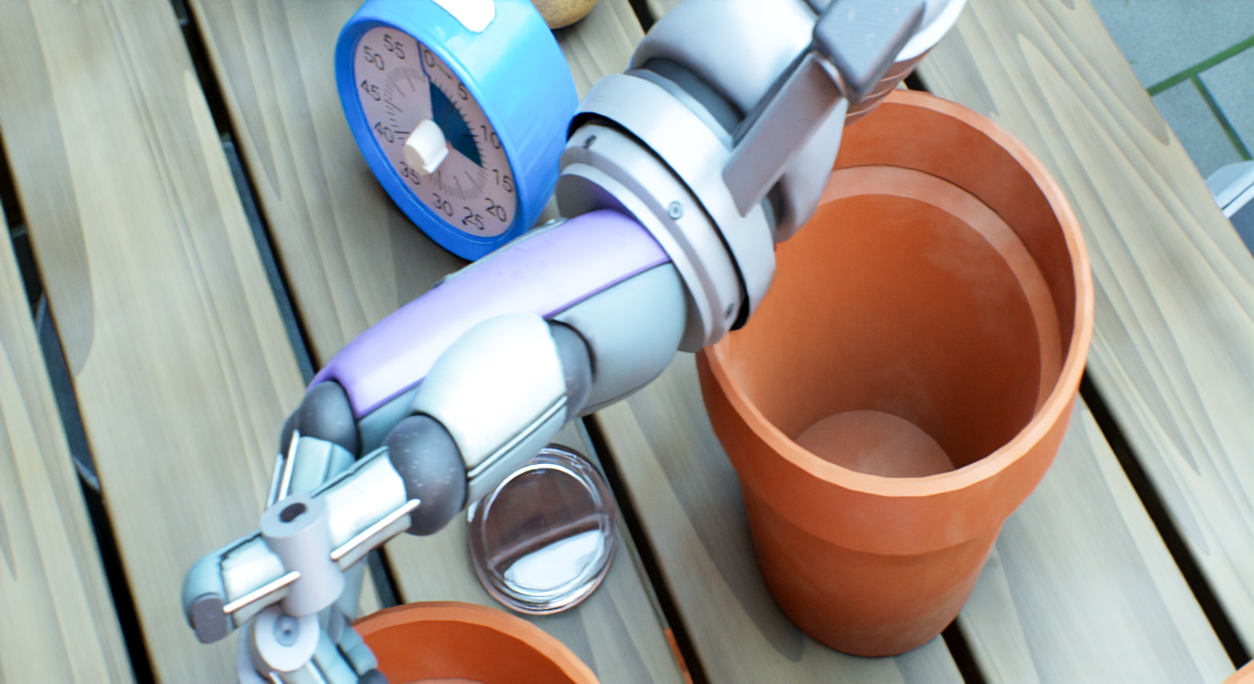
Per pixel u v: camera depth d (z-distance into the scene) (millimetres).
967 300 724
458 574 746
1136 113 843
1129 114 843
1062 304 680
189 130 846
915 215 719
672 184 558
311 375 1754
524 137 754
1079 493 759
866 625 705
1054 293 687
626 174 560
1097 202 822
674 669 727
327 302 804
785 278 722
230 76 860
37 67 863
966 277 720
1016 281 700
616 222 559
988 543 691
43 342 1541
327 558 500
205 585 490
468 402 520
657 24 583
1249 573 742
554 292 544
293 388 785
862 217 722
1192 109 1969
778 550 696
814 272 729
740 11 567
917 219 719
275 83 857
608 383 559
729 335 689
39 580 748
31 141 844
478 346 529
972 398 736
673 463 767
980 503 637
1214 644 729
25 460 772
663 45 578
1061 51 860
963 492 629
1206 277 804
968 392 738
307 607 499
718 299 568
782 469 638
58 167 838
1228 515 753
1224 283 802
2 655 733
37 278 1766
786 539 684
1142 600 737
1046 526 752
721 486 762
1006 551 748
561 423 541
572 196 582
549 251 550
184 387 786
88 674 729
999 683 723
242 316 801
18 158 840
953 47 861
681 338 578
